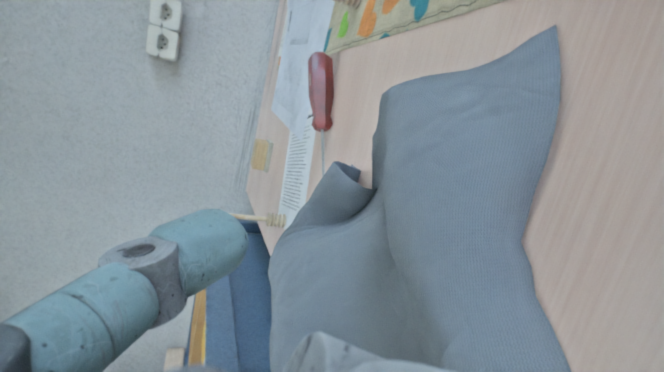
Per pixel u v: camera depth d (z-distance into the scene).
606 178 0.110
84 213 0.812
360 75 0.302
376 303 0.195
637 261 0.100
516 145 0.126
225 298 0.502
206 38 0.802
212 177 0.895
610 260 0.106
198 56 0.806
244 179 0.927
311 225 0.246
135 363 0.962
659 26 0.103
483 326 0.117
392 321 0.190
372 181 0.248
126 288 0.079
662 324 0.093
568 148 0.123
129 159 0.815
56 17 0.696
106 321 0.072
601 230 0.110
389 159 0.165
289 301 0.203
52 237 0.802
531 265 0.130
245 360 0.431
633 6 0.110
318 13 0.445
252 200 0.756
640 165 0.102
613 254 0.106
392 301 0.191
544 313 0.122
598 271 0.109
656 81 0.101
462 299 0.120
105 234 0.841
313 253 0.211
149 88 0.789
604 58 0.116
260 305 0.555
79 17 0.709
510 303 0.122
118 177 0.817
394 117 0.172
